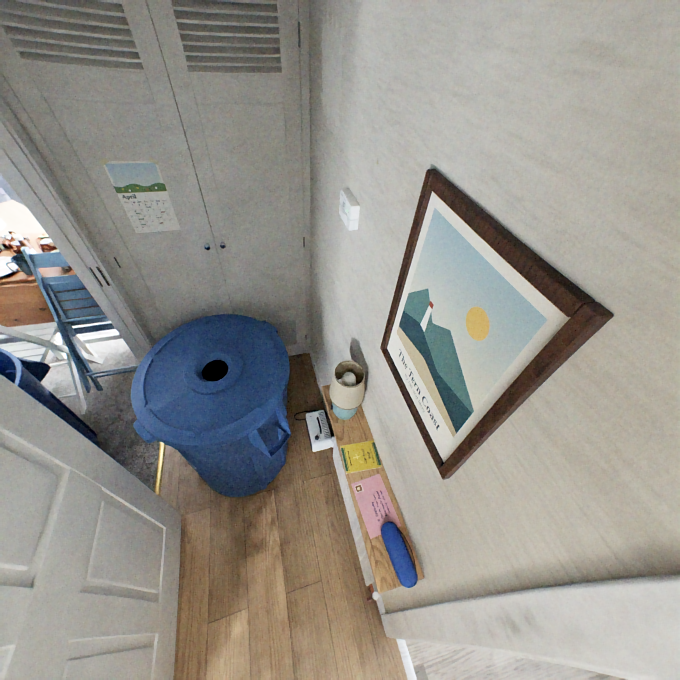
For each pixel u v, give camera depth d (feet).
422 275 2.115
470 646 2.356
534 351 1.348
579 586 1.354
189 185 4.743
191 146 4.412
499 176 1.424
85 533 3.157
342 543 5.604
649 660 1.172
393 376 2.800
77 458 3.211
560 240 1.201
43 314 6.795
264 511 5.898
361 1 2.503
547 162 1.213
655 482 1.061
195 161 4.546
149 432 3.902
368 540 3.226
